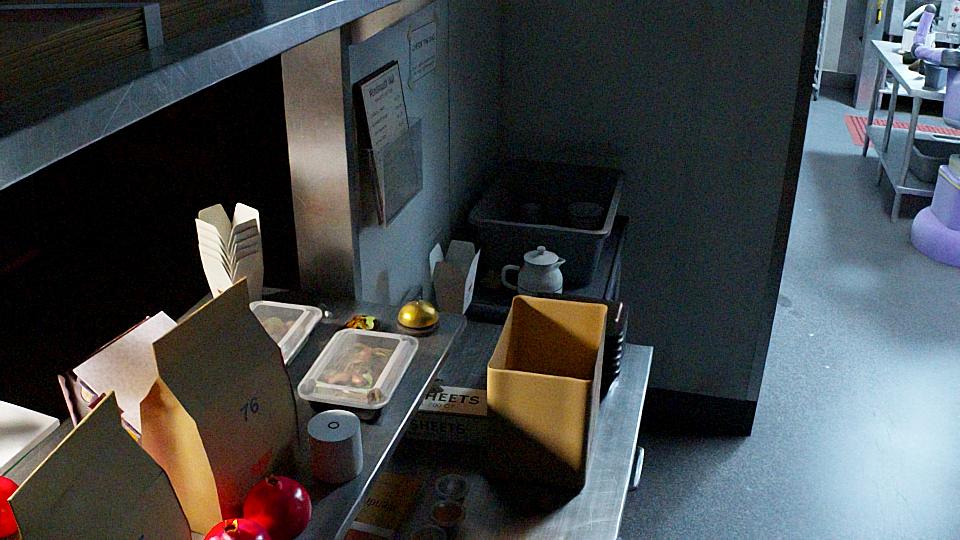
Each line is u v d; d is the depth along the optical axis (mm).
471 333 2093
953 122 4297
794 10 2430
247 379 1156
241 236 1618
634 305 3014
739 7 2473
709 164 2716
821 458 2981
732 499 2798
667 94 2653
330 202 1707
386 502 1525
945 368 3503
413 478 1586
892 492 2800
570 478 1568
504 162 2909
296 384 1508
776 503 2774
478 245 2576
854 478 2875
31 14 622
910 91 4518
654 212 2841
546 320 1749
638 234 2892
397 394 1484
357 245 1766
